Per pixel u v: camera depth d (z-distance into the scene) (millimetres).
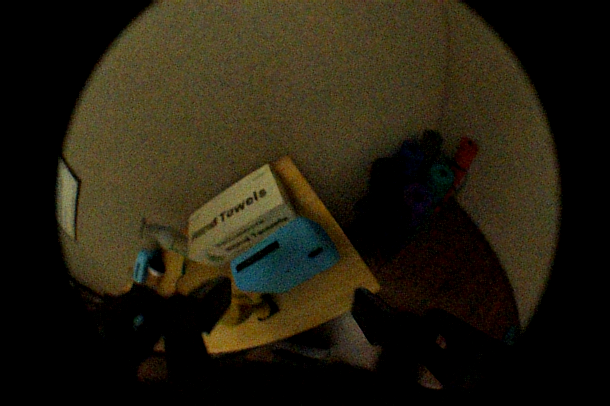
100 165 126
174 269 341
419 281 753
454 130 607
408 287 761
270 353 734
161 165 265
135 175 227
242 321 147
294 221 168
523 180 224
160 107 183
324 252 177
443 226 862
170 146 253
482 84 248
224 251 269
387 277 842
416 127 625
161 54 102
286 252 151
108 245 232
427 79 415
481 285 516
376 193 581
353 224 1065
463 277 626
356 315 80
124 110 120
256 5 118
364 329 66
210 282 68
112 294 323
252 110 306
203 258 257
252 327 219
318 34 218
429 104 538
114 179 181
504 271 407
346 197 768
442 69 385
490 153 420
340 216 887
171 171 292
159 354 381
